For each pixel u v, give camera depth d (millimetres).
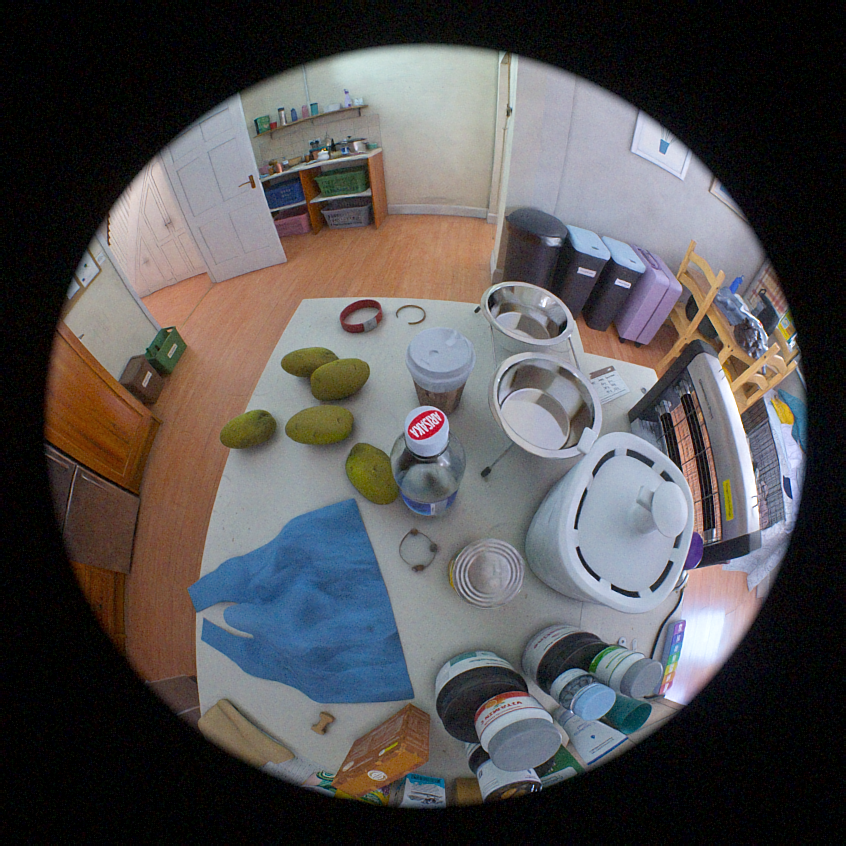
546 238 1264
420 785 149
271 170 1789
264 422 417
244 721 191
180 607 965
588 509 253
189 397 1625
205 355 1810
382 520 386
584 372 497
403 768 127
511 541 367
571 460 418
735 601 769
